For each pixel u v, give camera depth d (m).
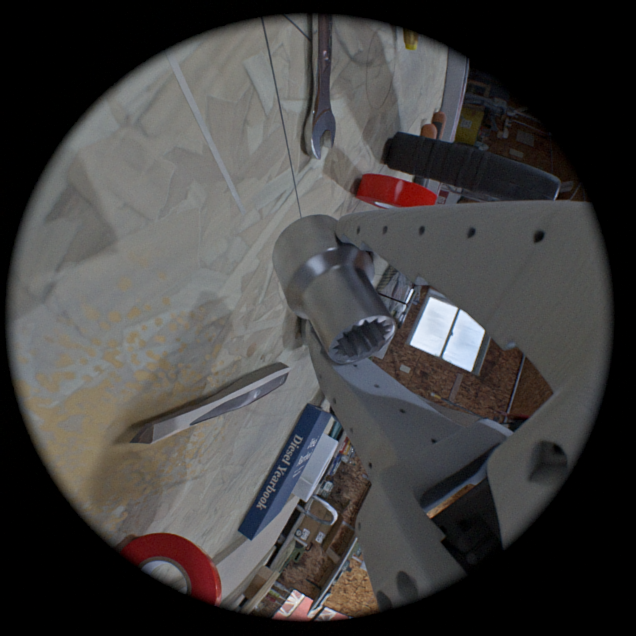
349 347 0.077
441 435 0.057
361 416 0.063
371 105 0.193
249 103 0.099
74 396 0.083
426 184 0.473
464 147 0.218
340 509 2.588
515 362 3.135
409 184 0.195
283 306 0.202
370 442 0.059
